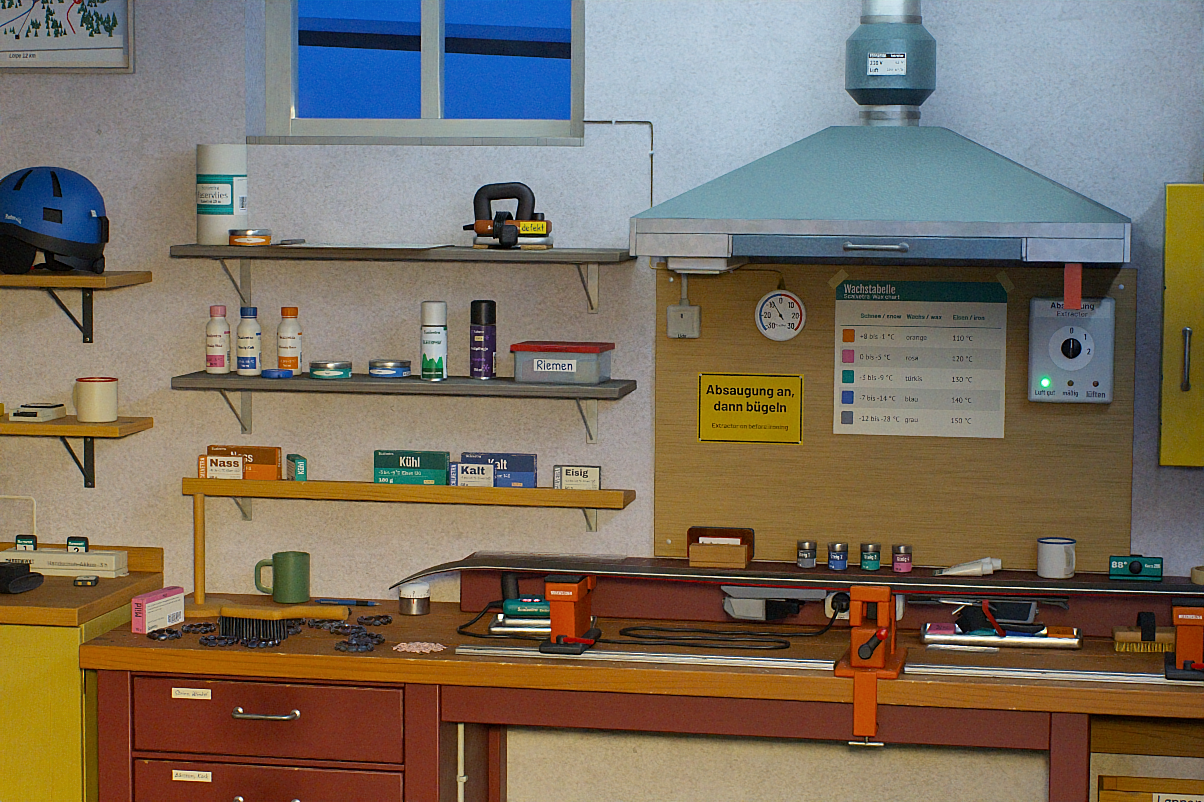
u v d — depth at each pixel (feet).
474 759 17.317
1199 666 15.149
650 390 17.595
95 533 18.406
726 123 17.349
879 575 17.010
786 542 17.444
